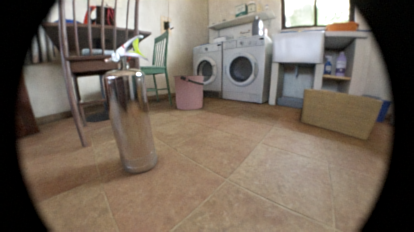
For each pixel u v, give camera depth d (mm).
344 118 612
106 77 283
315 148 502
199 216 255
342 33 778
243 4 1614
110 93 295
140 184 342
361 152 419
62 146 510
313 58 1036
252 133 694
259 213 253
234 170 410
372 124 483
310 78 1481
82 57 456
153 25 1553
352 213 194
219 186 346
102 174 363
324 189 284
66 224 184
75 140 586
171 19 1726
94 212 231
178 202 291
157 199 296
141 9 1356
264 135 664
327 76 1028
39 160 374
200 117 996
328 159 413
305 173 361
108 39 908
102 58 525
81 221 202
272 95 1480
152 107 1395
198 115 1051
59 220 186
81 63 467
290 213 240
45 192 243
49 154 428
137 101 334
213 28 2162
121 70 293
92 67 509
